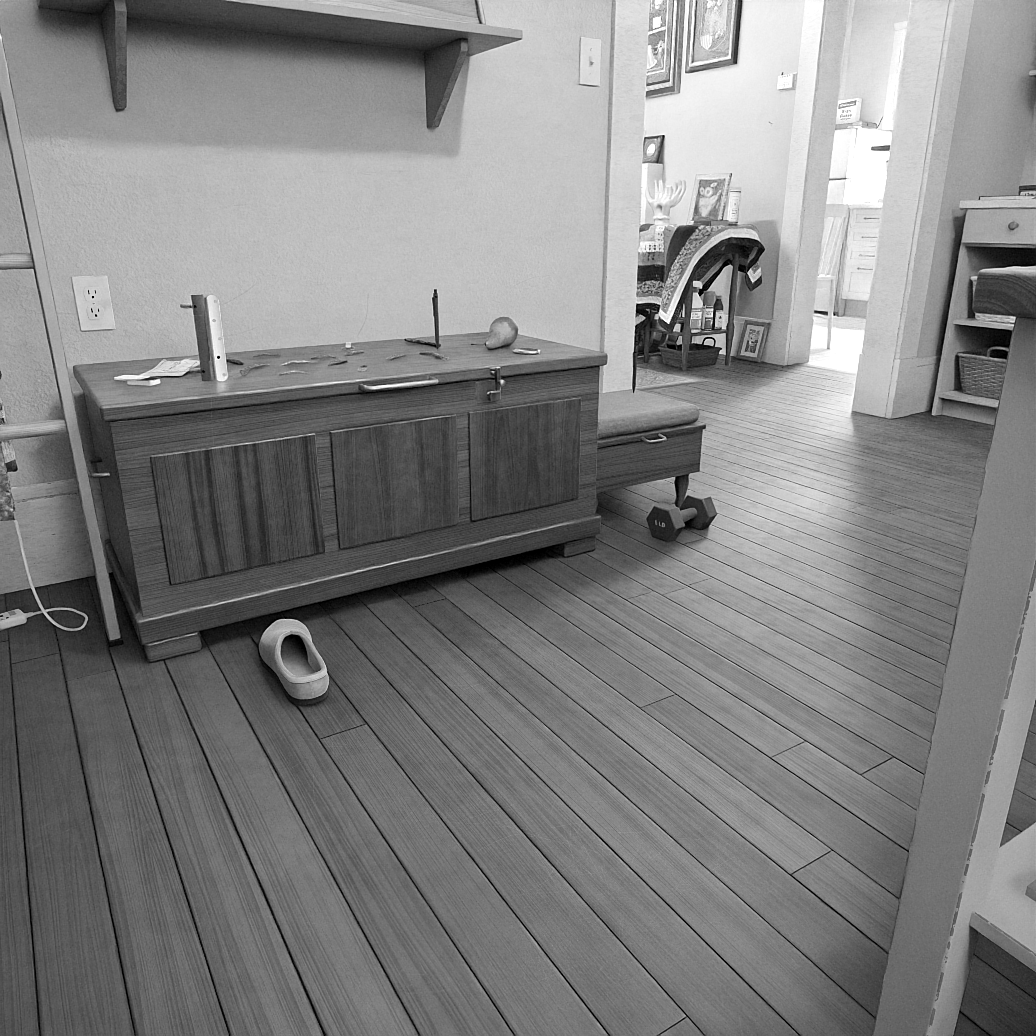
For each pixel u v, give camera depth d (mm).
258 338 1991
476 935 960
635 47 2293
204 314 1529
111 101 1697
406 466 1714
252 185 1886
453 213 2167
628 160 2387
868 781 1222
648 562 2002
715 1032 846
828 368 4565
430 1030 848
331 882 1037
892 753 1286
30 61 1609
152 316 1853
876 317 3401
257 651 1591
